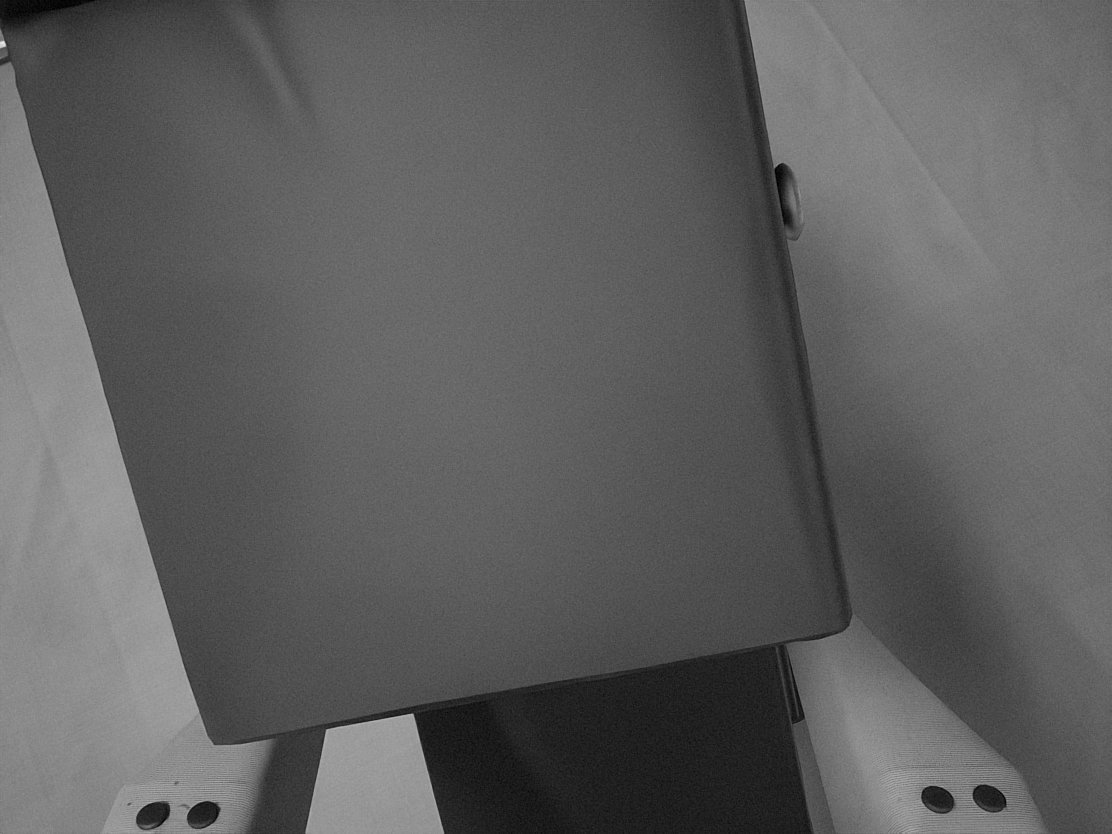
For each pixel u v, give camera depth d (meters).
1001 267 0.423
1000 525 0.393
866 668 0.166
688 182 0.115
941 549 0.391
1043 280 0.421
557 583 0.124
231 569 0.126
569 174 0.116
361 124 0.117
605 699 0.228
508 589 0.125
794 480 0.120
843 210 0.435
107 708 0.392
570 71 0.114
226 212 0.119
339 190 0.118
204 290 0.121
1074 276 0.420
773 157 0.444
